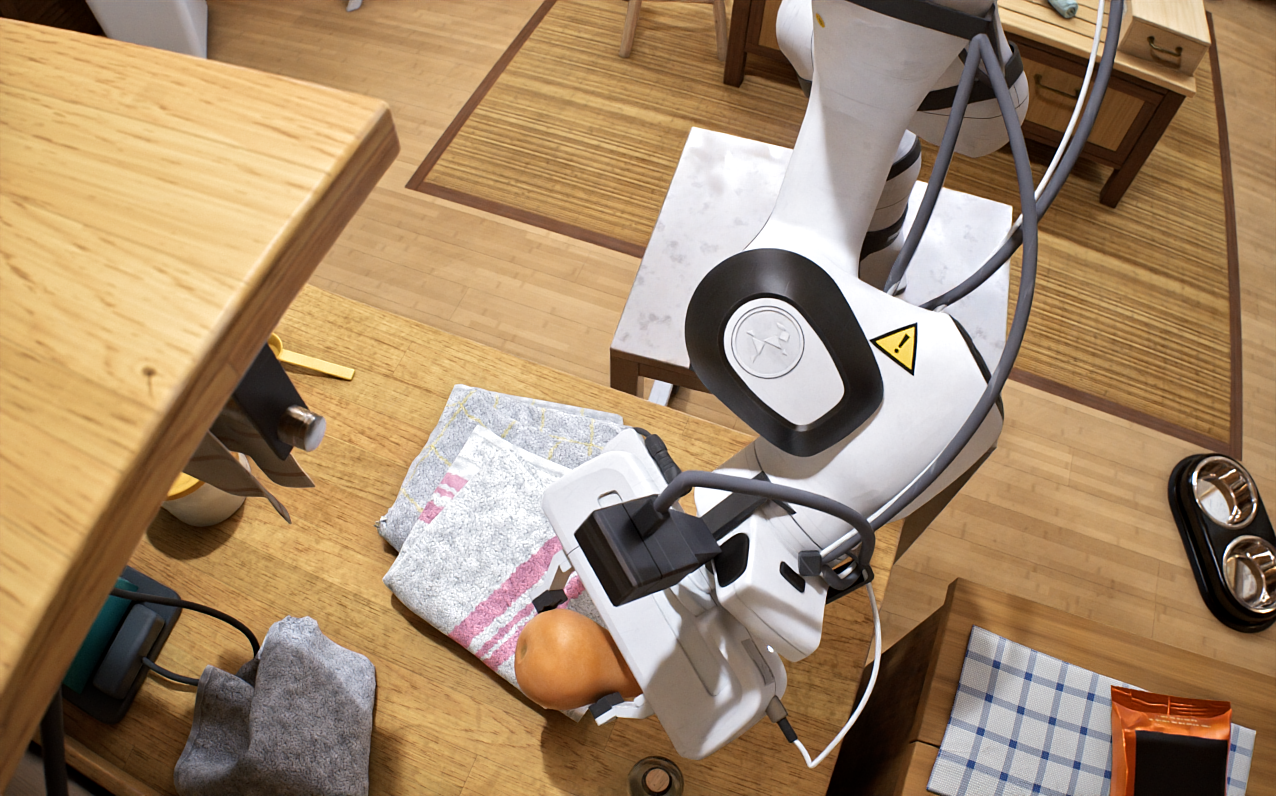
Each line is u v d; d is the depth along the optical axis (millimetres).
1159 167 2178
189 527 719
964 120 726
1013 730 605
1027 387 1807
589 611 660
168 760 617
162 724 632
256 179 227
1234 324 1917
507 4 2407
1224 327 1911
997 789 583
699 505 498
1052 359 1846
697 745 494
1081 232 2040
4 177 228
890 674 787
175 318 203
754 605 434
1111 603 1565
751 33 2076
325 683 621
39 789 487
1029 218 411
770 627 439
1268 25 2610
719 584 447
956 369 439
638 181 2064
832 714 661
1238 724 603
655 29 2359
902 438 446
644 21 2377
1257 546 1584
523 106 2185
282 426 331
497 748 641
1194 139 2250
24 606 165
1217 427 1771
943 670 631
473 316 1855
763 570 446
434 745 639
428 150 2100
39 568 169
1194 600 1567
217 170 229
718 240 1089
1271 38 2568
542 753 640
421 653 676
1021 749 598
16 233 217
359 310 839
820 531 467
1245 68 2456
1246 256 2032
